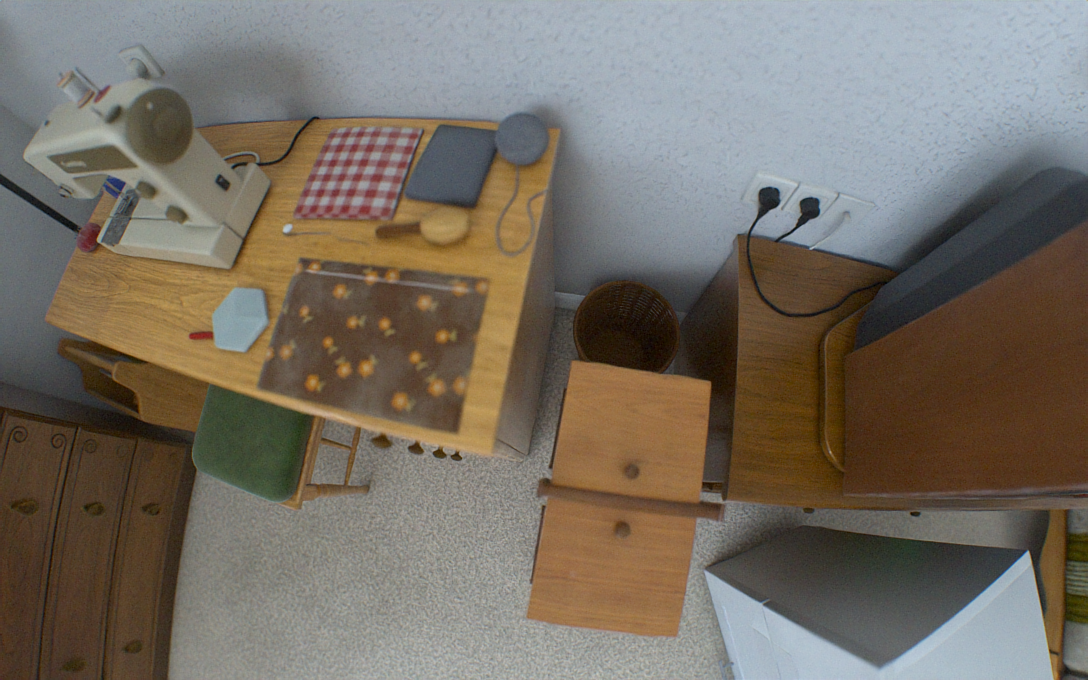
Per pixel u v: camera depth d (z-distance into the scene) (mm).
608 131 637
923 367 453
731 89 506
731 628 939
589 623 562
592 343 1302
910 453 449
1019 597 362
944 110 407
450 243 567
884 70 396
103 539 765
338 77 585
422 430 486
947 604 402
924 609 425
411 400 497
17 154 654
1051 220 264
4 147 611
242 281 560
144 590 886
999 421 312
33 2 348
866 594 558
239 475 750
